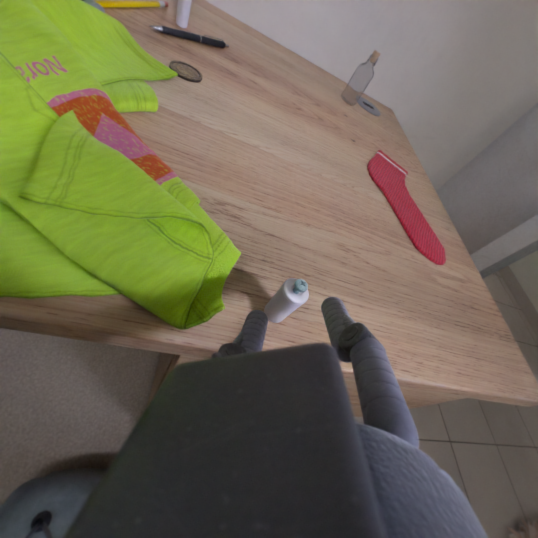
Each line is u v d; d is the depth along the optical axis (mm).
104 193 195
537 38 637
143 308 183
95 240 178
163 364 482
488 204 798
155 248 194
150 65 343
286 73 554
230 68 452
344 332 118
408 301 311
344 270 293
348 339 112
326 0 591
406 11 603
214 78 408
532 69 686
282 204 310
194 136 310
